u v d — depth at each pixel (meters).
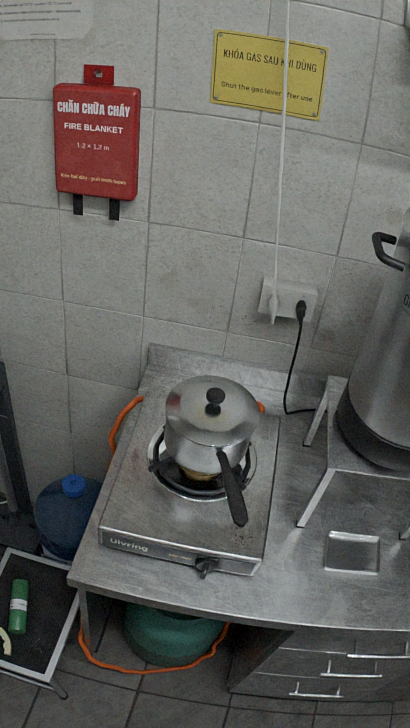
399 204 0.930
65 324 1.371
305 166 0.953
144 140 1.020
